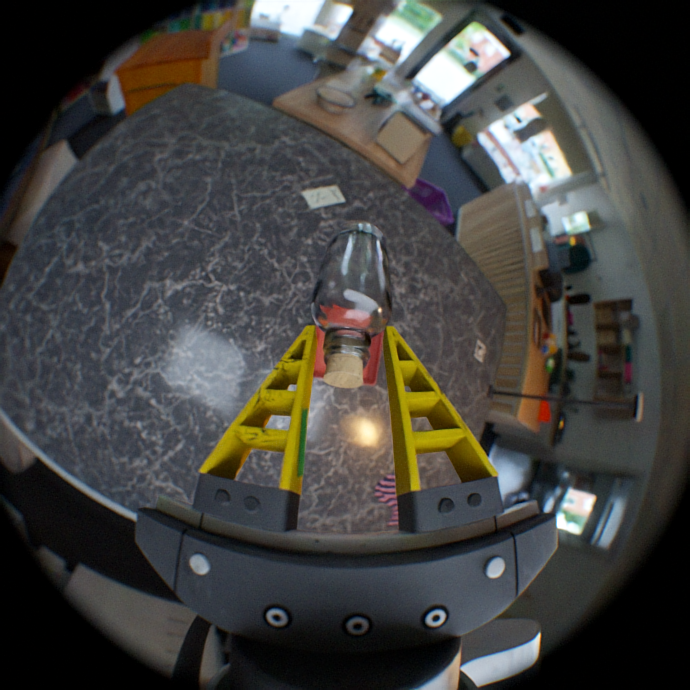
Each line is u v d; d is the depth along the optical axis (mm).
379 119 624
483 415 825
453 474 738
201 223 387
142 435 323
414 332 636
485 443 2320
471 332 777
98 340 283
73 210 207
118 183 267
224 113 372
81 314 258
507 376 1035
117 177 261
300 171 489
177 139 324
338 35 567
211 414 398
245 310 437
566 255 957
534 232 1078
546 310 1185
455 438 59
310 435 491
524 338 1012
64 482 504
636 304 1026
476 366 791
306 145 495
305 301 495
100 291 282
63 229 200
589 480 2579
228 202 411
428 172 2013
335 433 519
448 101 1939
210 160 379
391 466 594
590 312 1699
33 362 174
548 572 810
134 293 325
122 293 311
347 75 570
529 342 957
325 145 523
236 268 427
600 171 1083
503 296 1241
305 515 475
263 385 74
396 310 608
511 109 1470
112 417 292
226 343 418
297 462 60
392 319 600
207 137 364
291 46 1194
